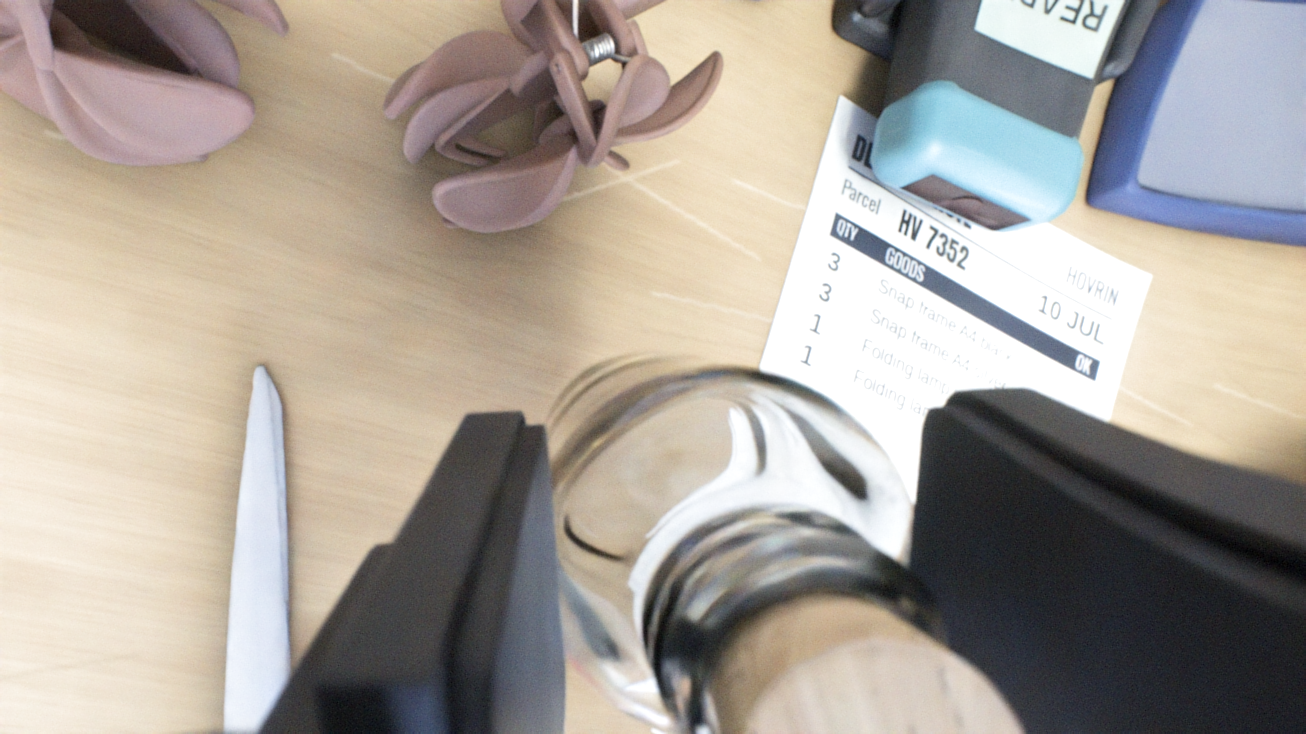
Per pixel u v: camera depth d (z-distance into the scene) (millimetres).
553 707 58
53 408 163
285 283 179
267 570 168
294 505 178
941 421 57
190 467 171
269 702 166
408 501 186
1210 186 268
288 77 182
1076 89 216
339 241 184
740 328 220
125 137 143
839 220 232
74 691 161
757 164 225
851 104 236
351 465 182
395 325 187
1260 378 287
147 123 142
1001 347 252
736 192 222
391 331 187
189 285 173
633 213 210
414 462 187
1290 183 275
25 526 160
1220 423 281
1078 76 217
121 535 166
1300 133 275
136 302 169
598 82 209
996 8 208
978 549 52
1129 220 274
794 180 229
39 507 161
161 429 169
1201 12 266
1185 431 277
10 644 158
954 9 207
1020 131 208
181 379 171
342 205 185
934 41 208
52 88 143
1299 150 275
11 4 122
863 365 233
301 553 178
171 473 170
